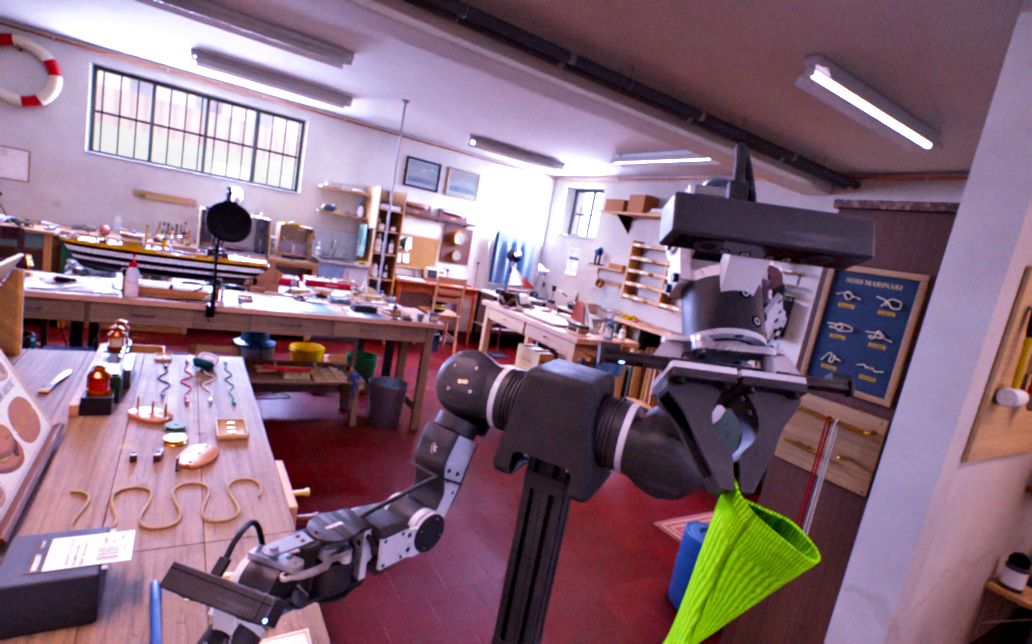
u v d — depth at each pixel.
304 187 5.737
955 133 2.820
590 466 0.714
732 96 2.901
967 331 1.483
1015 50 1.439
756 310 0.360
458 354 0.822
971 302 1.480
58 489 0.995
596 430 0.716
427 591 2.103
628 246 6.075
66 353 1.690
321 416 3.647
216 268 2.774
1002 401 1.615
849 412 1.756
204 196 5.285
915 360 1.581
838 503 1.779
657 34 2.311
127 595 0.778
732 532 0.321
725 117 3.294
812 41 2.109
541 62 2.656
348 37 3.135
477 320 7.232
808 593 1.839
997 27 1.771
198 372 1.745
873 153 3.459
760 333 0.355
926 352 1.560
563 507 0.788
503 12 2.385
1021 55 1.428
